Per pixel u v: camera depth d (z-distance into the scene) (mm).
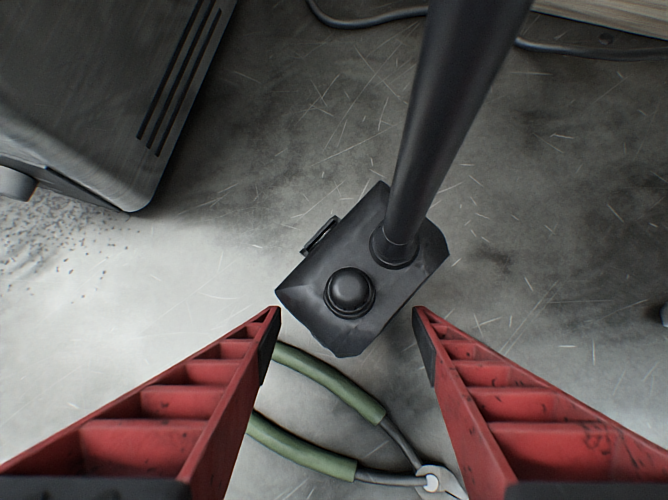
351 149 310
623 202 292
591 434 90
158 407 108
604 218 290
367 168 306
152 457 93
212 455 88
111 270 298
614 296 278
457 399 107
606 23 318
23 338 290
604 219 290
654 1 291
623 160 299
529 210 294
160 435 92
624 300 277
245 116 321
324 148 312
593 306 277
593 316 276
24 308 295
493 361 123
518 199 296
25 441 275
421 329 152
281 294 153
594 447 91
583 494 72
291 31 336
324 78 325
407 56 326
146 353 284
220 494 94
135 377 281
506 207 295
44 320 292
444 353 128
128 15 222
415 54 326
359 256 151
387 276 149
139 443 93
